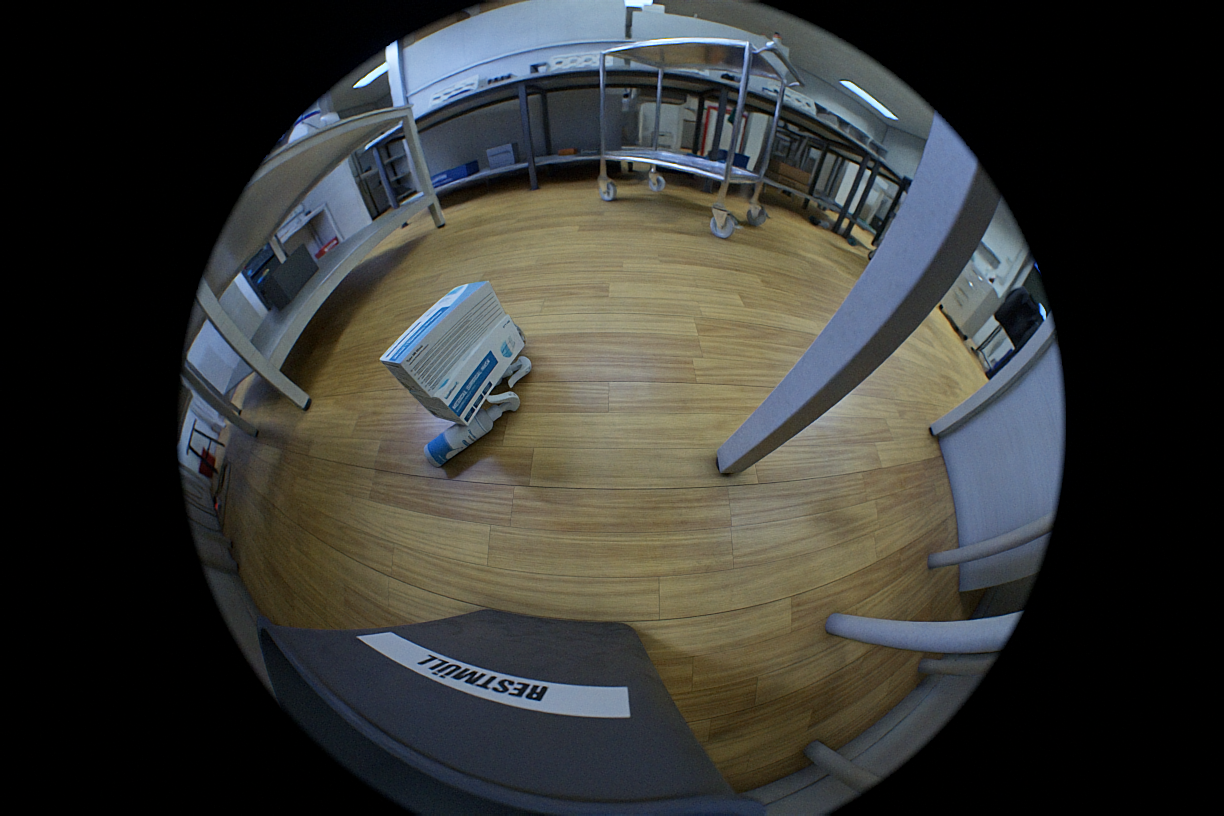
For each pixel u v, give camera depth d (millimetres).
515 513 354
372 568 281
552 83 613
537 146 1218
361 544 297
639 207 942
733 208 1068
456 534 332
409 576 289
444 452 357
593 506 364
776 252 799
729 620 284
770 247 818
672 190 1168
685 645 270
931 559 257
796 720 169
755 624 278
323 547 271
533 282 617
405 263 786
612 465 393
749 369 489
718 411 441
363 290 725
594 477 384
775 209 1232
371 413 426
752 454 296
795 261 782
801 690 204
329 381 475
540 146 1223
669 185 1246
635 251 703
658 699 96
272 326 349
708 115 1338
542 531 344
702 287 617
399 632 115
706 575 318
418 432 409
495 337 357
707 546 338
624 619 290
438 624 167
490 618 236
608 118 1043
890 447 410
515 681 103
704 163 794
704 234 809
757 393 462
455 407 310
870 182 706
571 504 364
